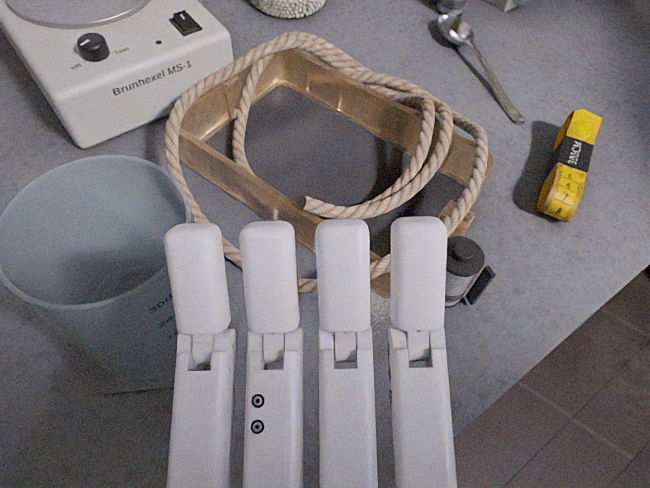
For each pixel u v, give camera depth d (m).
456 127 0.367
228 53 0.346
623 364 1.185
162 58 0.318
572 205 0.305
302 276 0.289
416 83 0.392
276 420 0.123
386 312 0.279
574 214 0.327
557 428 1.093
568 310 0.286
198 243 0.119
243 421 0.242
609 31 0.446
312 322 0.273
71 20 0.324
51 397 0.244
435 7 0.453
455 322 0.278
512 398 1.124
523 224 0.320
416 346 0.127
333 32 0.423
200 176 0.327
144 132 0.346
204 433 0.123
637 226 0.324
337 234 0.117
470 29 0.421
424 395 0.122
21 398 0.243
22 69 0.375
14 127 0.342
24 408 0.240
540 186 0.339
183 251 0.120
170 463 0.122
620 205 0.333
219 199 0.317
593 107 0.387
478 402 0.254
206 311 0.125
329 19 0.434
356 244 0.118
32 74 0.332
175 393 0.126
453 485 0.117
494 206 0.327
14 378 0.248
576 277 0.299
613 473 1.048
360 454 0.119
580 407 1.122
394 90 0.374
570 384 1.150
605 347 1.207
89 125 0.319
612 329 1.235
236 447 0.236
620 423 1.107
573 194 0.307
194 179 0.325
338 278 0.121
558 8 0.463
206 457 0.121
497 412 1.105
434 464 0.118
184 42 0.325
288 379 0.125
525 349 0.272
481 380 0.260
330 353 0.126
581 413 1.114
